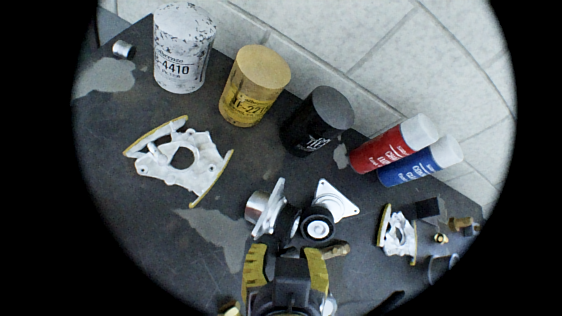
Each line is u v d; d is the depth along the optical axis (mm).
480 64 342
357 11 338
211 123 361
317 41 398
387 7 320
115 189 235
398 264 389
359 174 477
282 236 277
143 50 365
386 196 482
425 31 332
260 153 378
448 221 560
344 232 373
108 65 313
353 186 447
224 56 464
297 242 321
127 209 231
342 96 349
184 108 349
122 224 217
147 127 300
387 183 485
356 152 466
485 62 338
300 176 394
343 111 327
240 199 316
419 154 418
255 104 323
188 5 280
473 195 703
